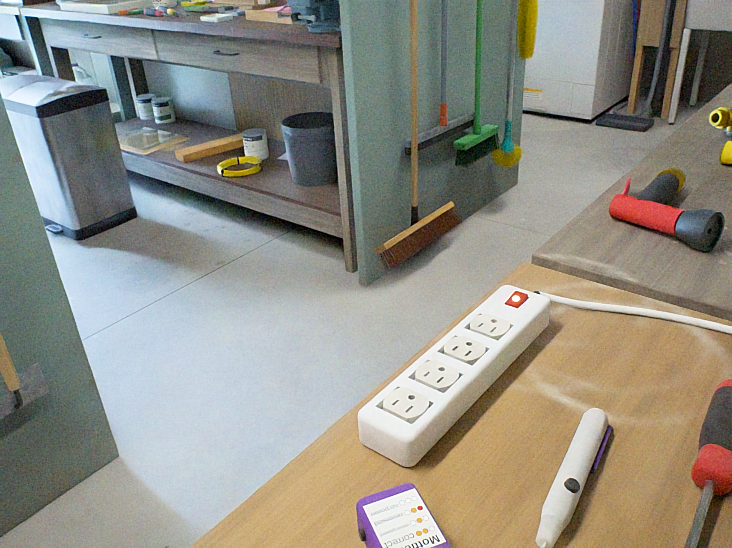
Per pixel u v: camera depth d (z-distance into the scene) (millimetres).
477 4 2419
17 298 1426
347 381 1987
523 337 580
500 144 2993
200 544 432
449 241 2754
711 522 424
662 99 4046
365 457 491
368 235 2382
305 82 2294
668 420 507
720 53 4099
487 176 2979
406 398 500
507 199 3097
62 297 1508
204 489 1647
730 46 4050
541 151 3639
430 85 2429
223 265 2681
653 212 763
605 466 470
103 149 2921
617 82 4166
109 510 1606
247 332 2247
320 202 2559
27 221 1397
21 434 1522
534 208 2992
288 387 1978
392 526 399
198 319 2337
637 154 3515
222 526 444
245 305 2401
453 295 2380
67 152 2797
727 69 4112
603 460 475
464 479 467
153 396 1977
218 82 3424
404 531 396
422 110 2432
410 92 2343
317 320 2288
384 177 2361
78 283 2618
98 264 2752
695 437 490
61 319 1521
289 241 2839
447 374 522
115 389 2017
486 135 2673
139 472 1710
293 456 1729
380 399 502
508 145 2834
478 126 2634
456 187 2786
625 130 3869
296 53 2238
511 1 2720
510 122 2799
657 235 774
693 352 578
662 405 522
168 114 3629
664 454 477
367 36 2081
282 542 430
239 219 3070
